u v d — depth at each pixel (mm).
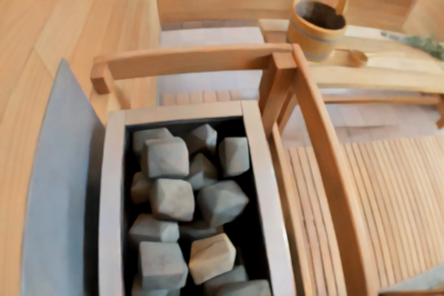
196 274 321
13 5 192
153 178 392
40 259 223
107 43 526
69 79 330
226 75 1494
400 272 993
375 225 1102
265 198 358
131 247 355
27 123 236
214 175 404
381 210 1130
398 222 1100
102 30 489
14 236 194
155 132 417
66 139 320
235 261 379
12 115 209
